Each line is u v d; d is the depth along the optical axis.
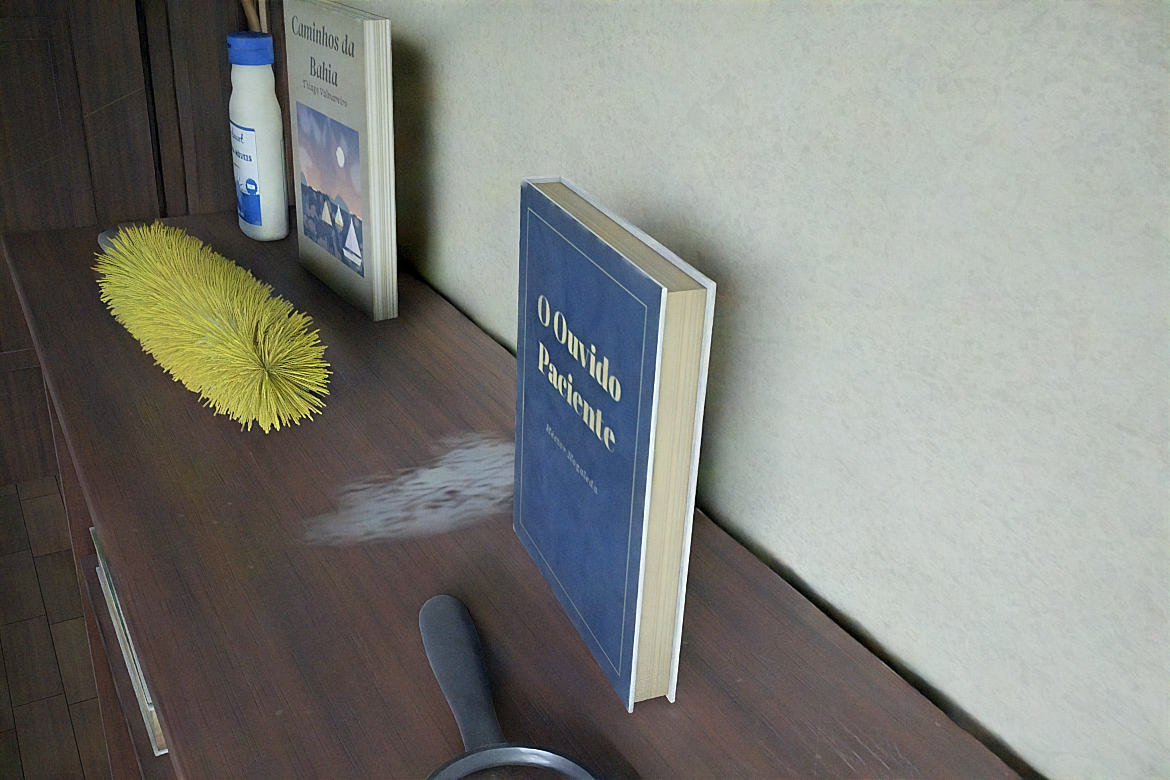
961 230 0.485
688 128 0.645
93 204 2.057
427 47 0.948
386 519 0.645
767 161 0.590
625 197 0.717
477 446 0.728
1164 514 0.424
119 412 0.748
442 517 0.649
